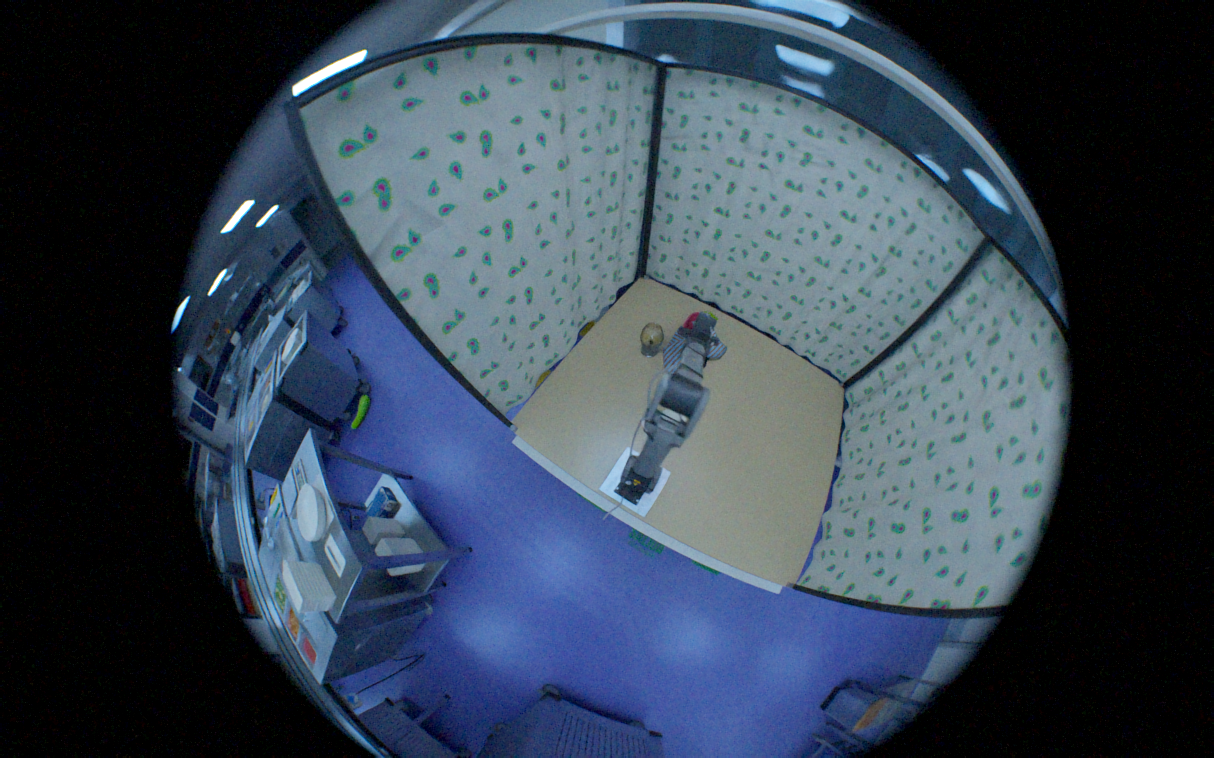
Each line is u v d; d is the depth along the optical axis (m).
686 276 1.044
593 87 0.316
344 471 1.235
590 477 0.718
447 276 0.375
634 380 0.882
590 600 1.060
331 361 1.124
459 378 0.488
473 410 1.610
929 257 0.315
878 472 0.481
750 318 1.019
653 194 0.784
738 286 0.931
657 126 0.540
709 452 0.760
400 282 0.292
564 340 0.864
